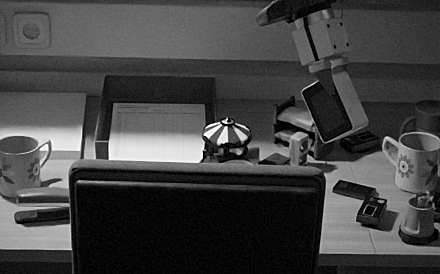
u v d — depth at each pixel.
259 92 2.613
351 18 2.506
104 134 2.417
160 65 2.596
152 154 2.330
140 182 1.806
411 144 2.266
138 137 2.400
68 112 2.469
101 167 1.815
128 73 2.582
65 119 2.436
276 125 2.394
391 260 2.032
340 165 2.334
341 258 2.027
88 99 2.589
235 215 1.827
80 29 2.498
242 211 1.822
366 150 2.397
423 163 2.197
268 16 1.726
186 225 1.838
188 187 1.802
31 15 2.467
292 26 2.511
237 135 2.153
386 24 2.516
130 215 1.828
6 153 2.111
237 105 2.588
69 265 2.841
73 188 1.837
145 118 2.487
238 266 1.883
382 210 2.121
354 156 2.374
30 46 2.500
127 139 2.389
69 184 1.834
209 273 1.891
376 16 2.506
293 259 1.874
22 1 2.468
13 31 2.483
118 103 2.554
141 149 2.349
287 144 2.414
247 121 2.512
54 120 2.430
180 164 1.824
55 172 2.261
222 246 1.861
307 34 1.745
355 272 2.878
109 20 2.491
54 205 2.084
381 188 2.250
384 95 2.626
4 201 2.148
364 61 2.556
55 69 2.592
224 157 2.159
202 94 2.581
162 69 2.601
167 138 2.401
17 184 2.140
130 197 1.809
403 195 2.227
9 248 1.997
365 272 2.879
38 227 2.066
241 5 2.495
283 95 2.618
